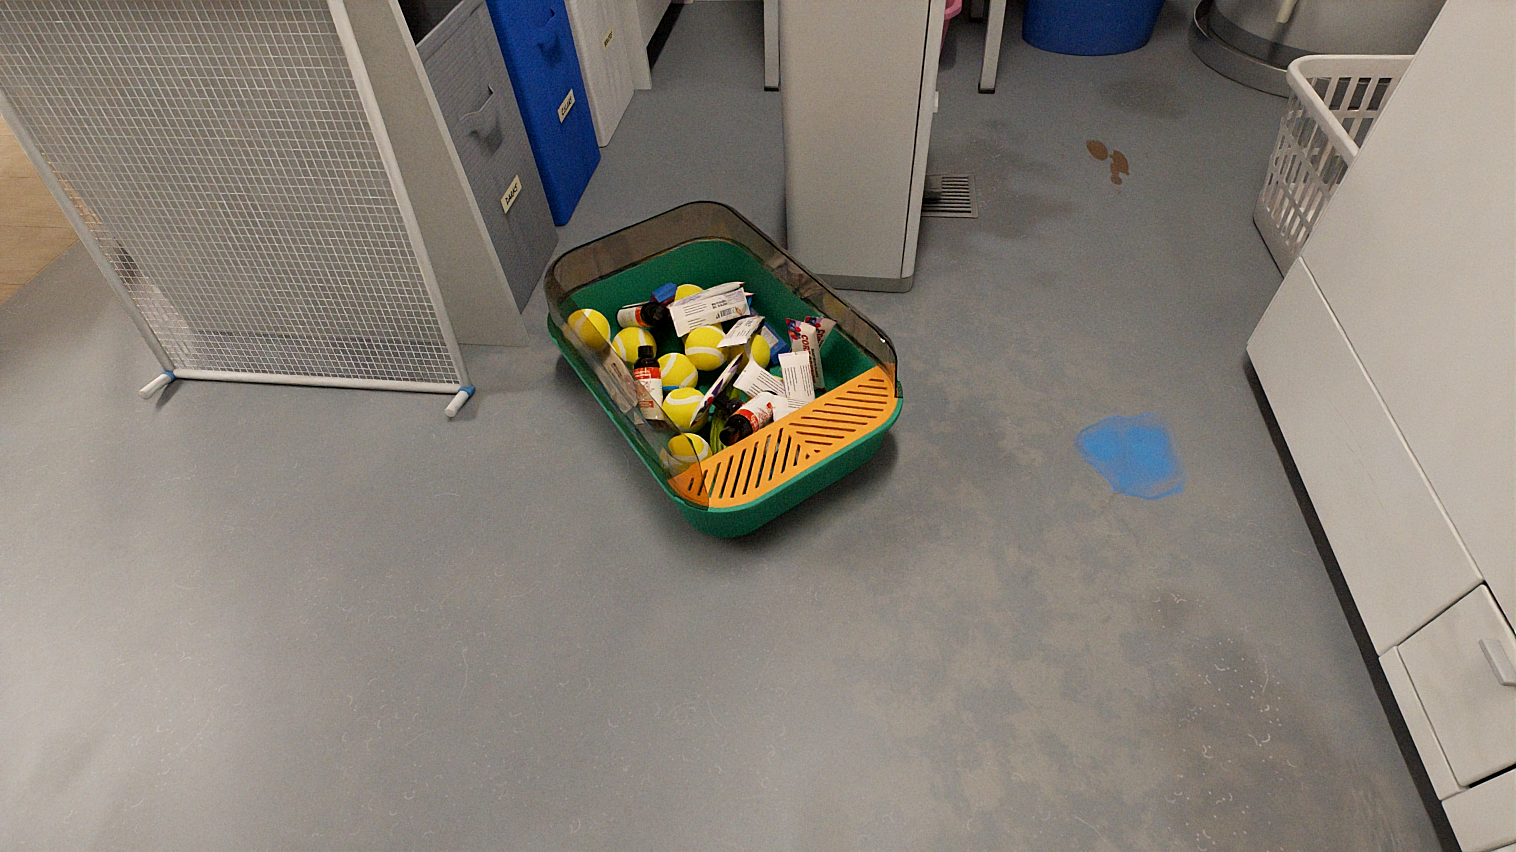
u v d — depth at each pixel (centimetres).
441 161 97.2
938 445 104.4
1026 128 160.9
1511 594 63.2
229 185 104.1
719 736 79.6
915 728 79.3
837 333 105.0
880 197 113.0
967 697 81.2
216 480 105.9
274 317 111.1
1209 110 162.6
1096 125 160.5
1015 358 115.1
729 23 205.2
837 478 98.3
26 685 86.8
